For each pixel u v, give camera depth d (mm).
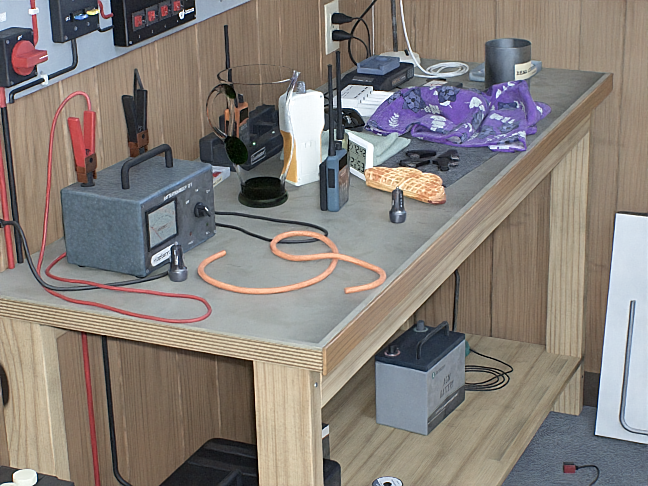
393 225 2456
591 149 3417
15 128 2300
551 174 3454
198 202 2345
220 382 3065
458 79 3353
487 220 2738
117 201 2221
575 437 3538
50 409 2286
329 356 2021
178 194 2295
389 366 3217
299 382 2067
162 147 2327
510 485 3335
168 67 2708
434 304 3777
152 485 2851
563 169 3437
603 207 3496
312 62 3287
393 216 2459
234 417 3147
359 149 2674
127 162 2254
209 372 3013
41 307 2192
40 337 2240
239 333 2060
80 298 2196
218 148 2747
